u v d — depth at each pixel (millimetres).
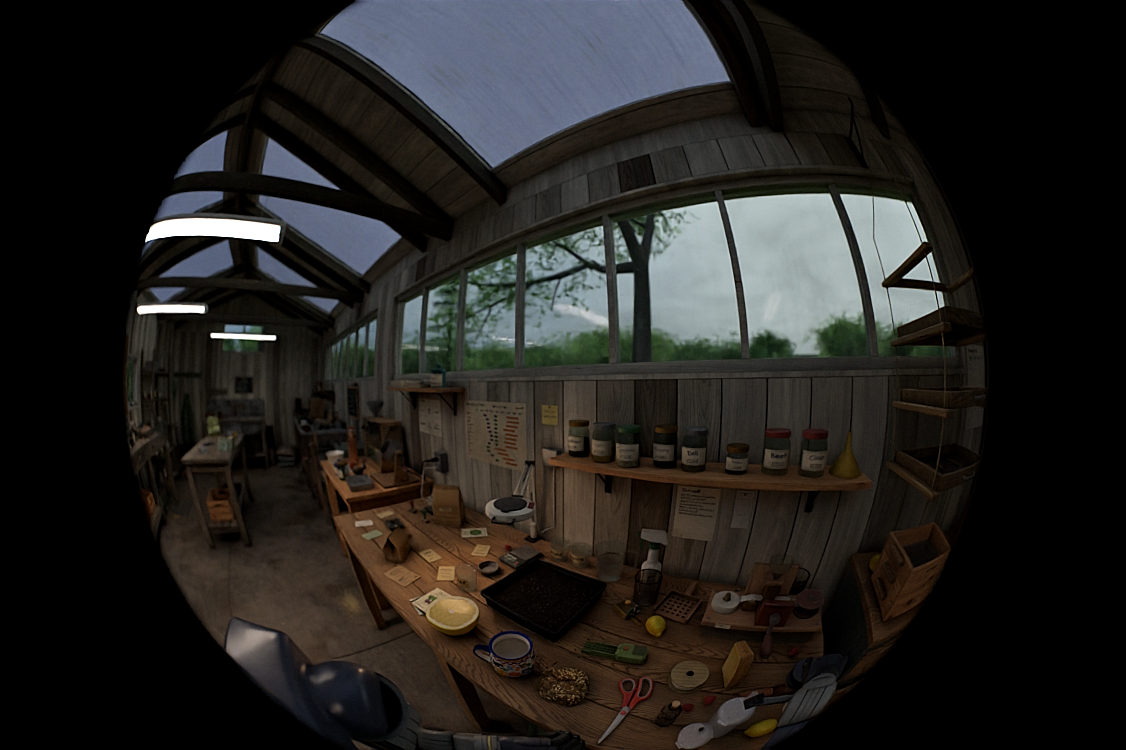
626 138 905
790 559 574
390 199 1432
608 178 966
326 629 826
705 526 762
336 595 1165
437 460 1521
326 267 2251
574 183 1061
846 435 519
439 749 114
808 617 330
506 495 1272
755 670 290
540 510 1153
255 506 1836
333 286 2677
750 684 253
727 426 748
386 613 1168
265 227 687
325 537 1829
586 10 367
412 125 923
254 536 1345
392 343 2081
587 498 1022
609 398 980
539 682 373
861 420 489
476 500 1406
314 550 1574
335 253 2111
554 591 713
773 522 632
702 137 721
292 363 3917
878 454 440
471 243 1456
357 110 766
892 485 387
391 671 720
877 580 231
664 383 868
